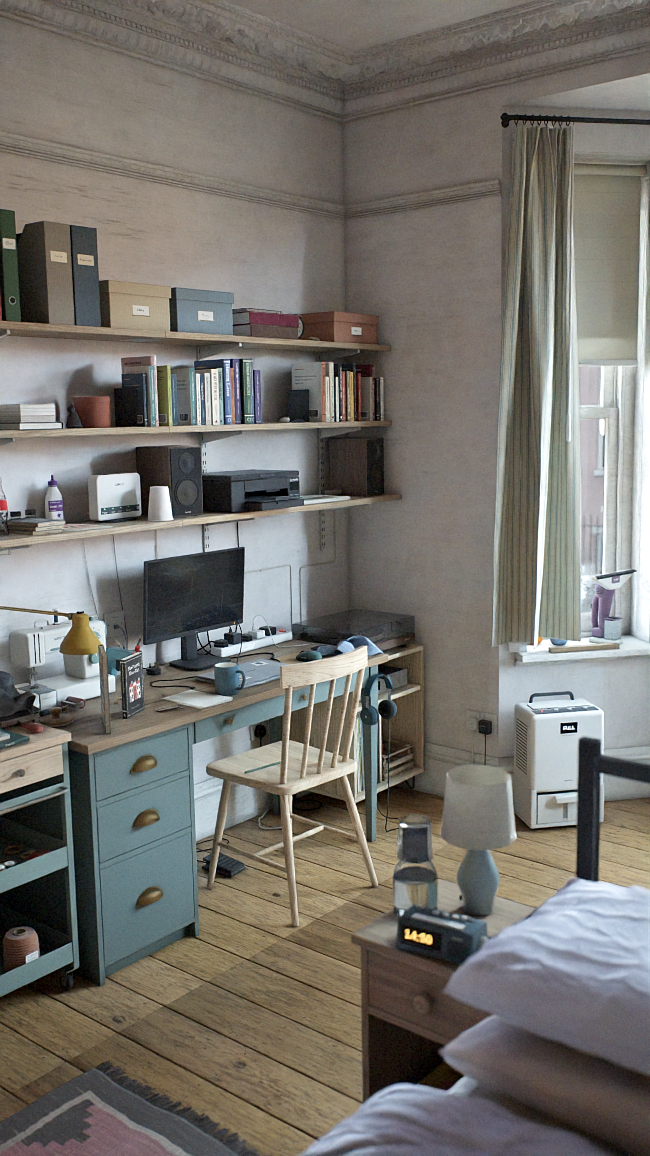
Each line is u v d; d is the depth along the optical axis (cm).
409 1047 239.4
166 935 335.7
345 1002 306.0
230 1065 277.2
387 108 444.1
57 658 368.3
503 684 446.0
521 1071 162.2
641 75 378.7
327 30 391.6
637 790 461.5
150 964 329.1
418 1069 243.0
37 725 302.8
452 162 429.7
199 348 406.0
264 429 402.3
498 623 433.6
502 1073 163.7
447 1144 146.9
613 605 471.6
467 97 422.0
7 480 347.7
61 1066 278.1
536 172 408.3
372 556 479.3
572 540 433.0
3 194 338.5
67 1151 244.6
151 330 356.7
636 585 462.3
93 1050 284.8
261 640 425.1
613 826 431.6
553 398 431.2
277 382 442.4
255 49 406.7
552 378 429.7
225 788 374.9
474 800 224.0
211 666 393.3
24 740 293.5
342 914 359.8
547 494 438.5
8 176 339.3
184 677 380.0
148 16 367.1
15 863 308.3
